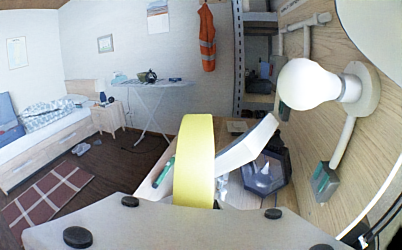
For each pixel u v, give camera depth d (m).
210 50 1.480
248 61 1.459
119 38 1.961
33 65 2.063
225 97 1.672
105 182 1.323
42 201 0.914
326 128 0.186
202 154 0.088
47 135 1.497
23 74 1.882
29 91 2.025
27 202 0.827
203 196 0.075
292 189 0.261
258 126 0.242
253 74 0.942
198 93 1.781
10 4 1.217
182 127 0.109
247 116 1.374
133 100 2.188
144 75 1.627
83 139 2.069
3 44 1.408
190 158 0.088
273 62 0.459
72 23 2.253
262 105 0.664
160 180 0.353
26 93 1.966
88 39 2.196
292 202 0.227
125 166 1.578
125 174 1.453
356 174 0.082
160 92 1.972
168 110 2.010
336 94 0.107
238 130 0.520
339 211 0.085
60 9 2.300
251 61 1.446
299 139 0.299
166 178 0.374
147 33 1.786
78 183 1.256
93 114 2.102
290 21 0.350
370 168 0.060
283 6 0.382
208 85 1.706
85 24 2.133
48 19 2.185
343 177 0.108
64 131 1.730
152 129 2.220
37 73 2.163
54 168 1.412
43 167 1.379
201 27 1.505
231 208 0.071
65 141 1.734
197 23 1.535
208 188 0.076
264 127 0.247
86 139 2.125
